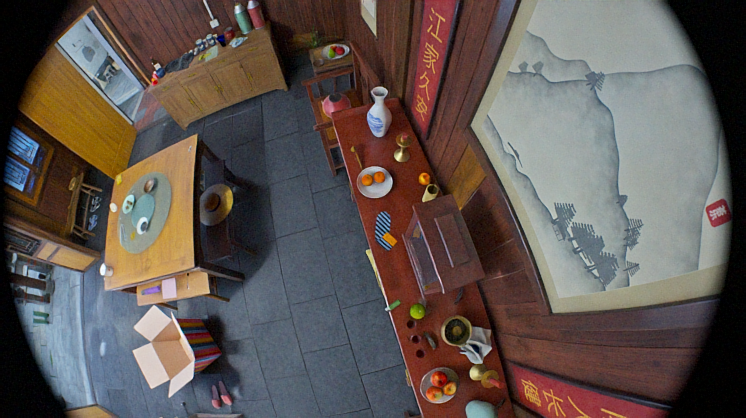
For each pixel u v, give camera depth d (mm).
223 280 2125
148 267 1401
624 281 349
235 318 1995
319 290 2085
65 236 1852
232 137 2732
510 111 628
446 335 1041
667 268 239
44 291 1806
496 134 736
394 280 1183
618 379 343
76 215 2176
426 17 846
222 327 1960
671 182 218
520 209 720
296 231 2282
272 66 2545
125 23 1482
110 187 2614
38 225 1452
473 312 1106
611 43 248
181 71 2094
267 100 2923
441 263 806
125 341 1832
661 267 253
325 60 2121
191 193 1603
